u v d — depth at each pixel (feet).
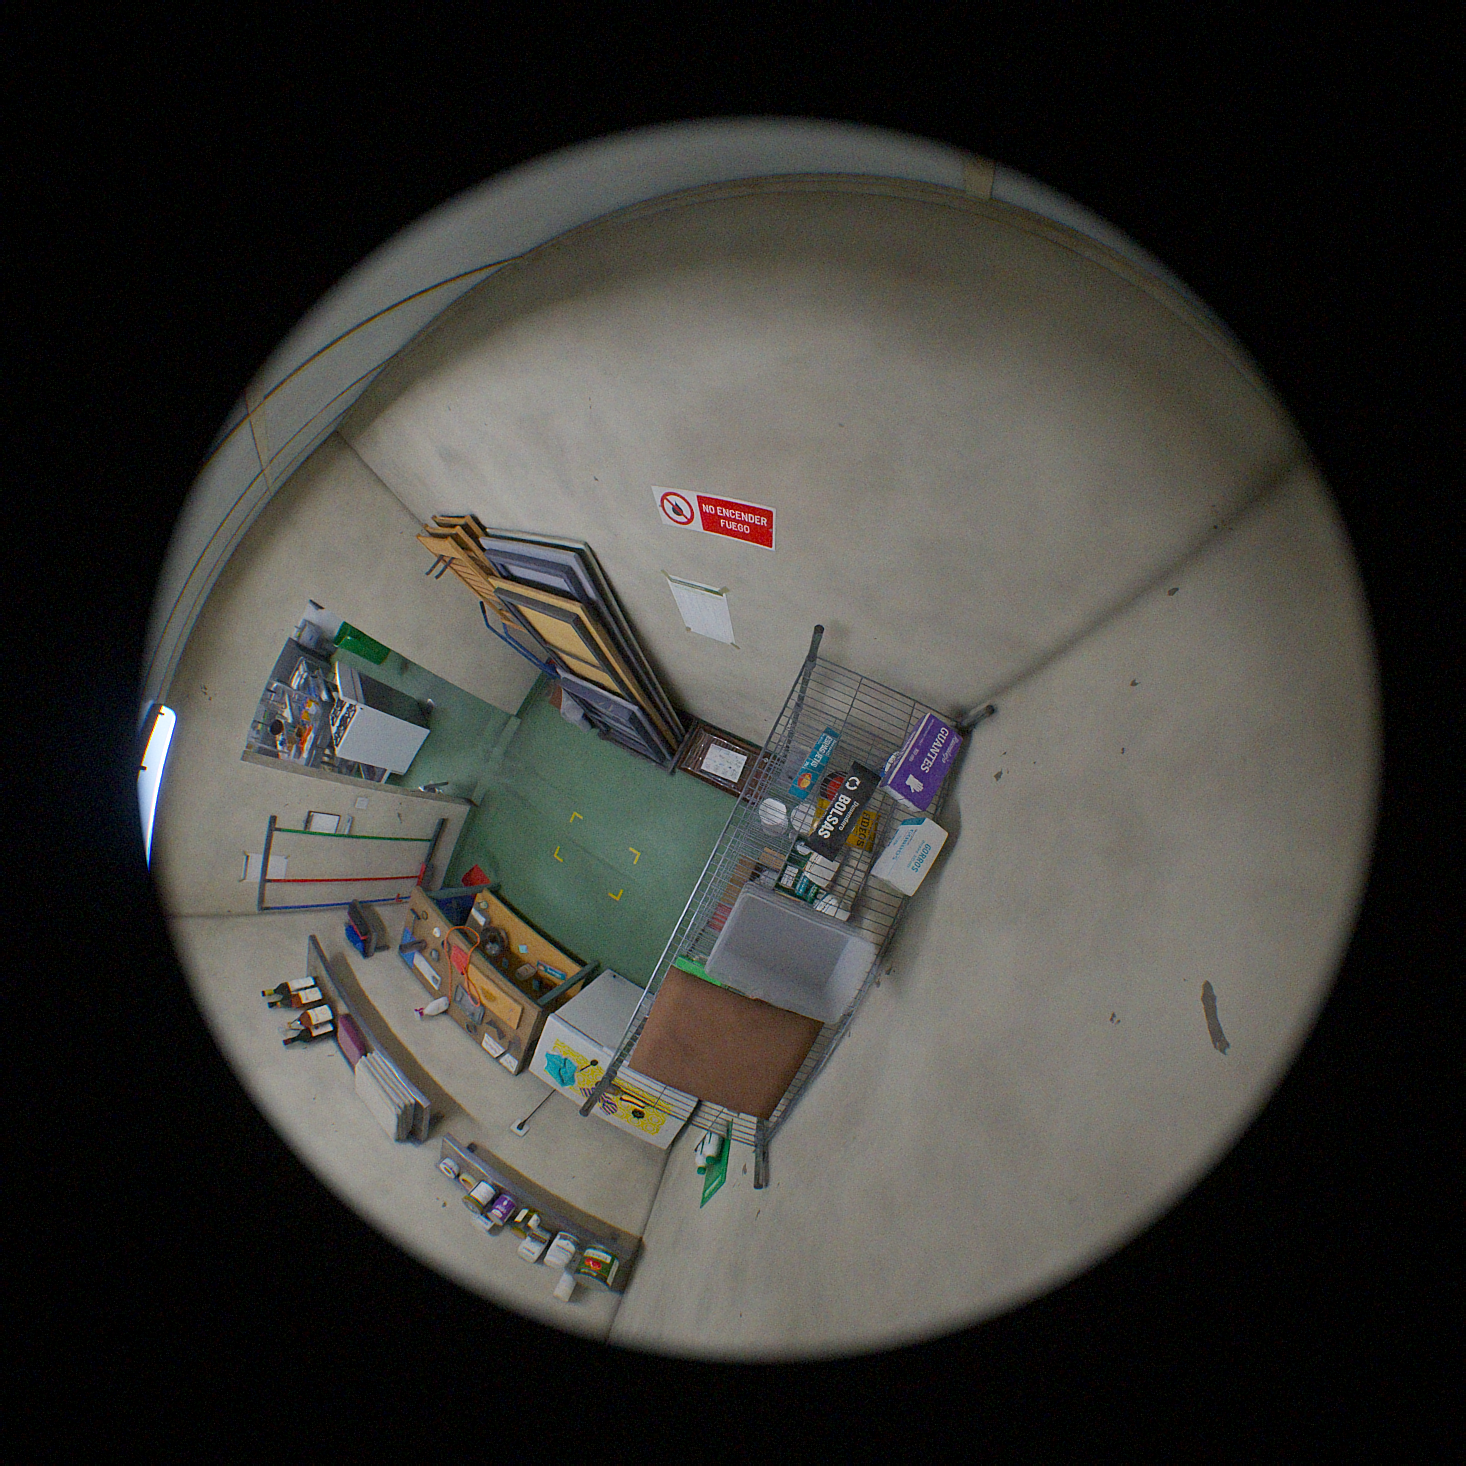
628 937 6.821
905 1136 0.780
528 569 3.014
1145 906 0.545
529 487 2.091
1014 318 0.340
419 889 4.432
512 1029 3.674
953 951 1.428
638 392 1.116
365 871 4.116
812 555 1.917
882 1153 0.783
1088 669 1.215
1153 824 0.634
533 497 2.223
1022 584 1.311
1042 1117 0.403
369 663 9.693
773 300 0.579
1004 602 1.482
